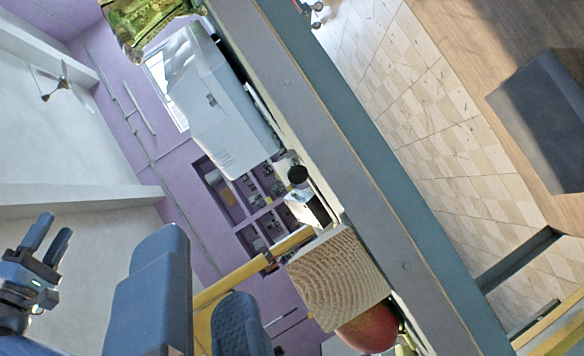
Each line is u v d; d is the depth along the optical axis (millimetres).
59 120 4440
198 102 575
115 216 4480
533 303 1857
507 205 1562
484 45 830
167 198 5817
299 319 5686
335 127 321
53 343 2432
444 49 1005
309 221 771
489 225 1877
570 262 1294
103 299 3320
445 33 951
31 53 4294
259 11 330
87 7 5508
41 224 508
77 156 4403
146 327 99
